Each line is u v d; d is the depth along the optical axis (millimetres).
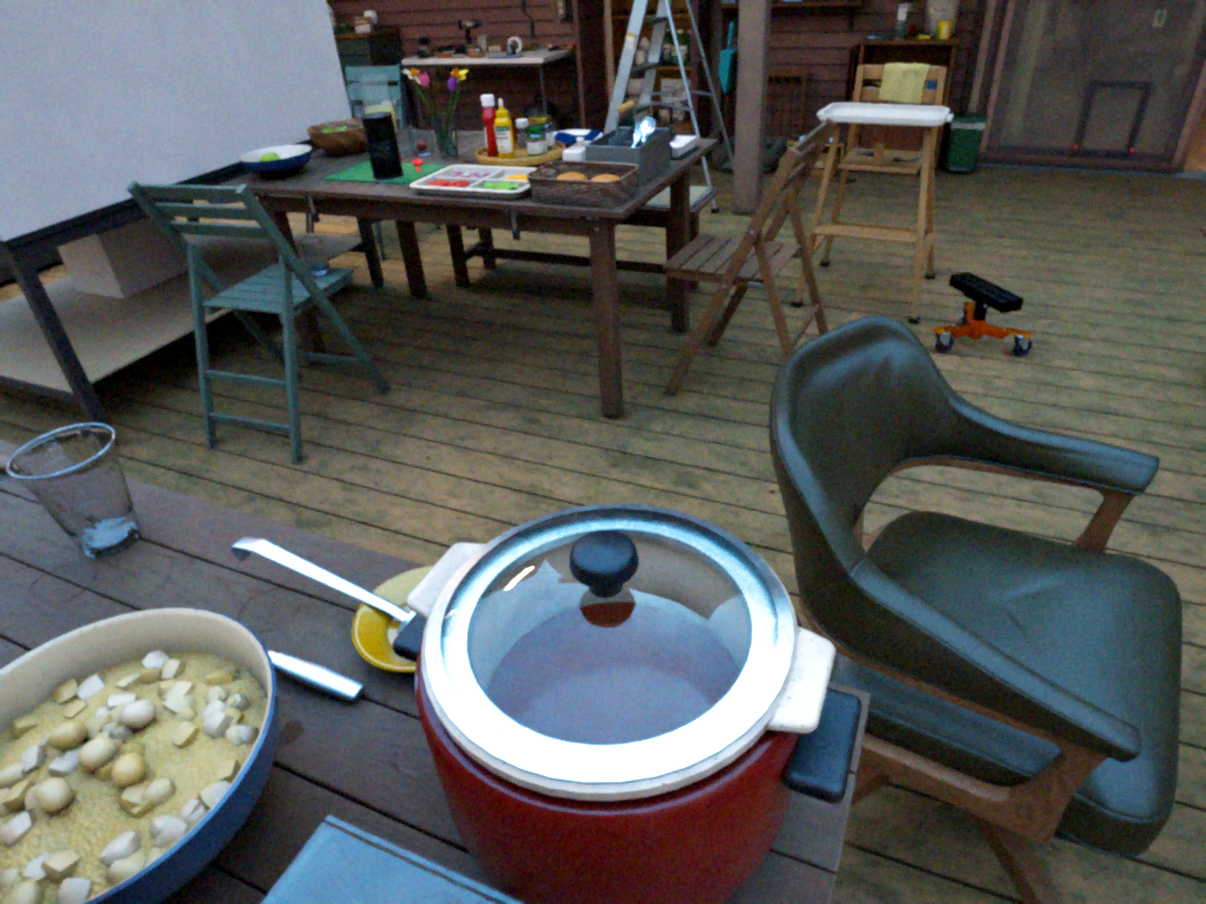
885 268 3578
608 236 2218
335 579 679
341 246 3556
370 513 2214
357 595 670
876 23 4850
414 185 2318
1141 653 1098
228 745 496
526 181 2298
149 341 2767
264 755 472
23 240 2202
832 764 405
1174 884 1236
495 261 3867
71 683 543
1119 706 1019
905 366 1285
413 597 469
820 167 4918
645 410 2614
